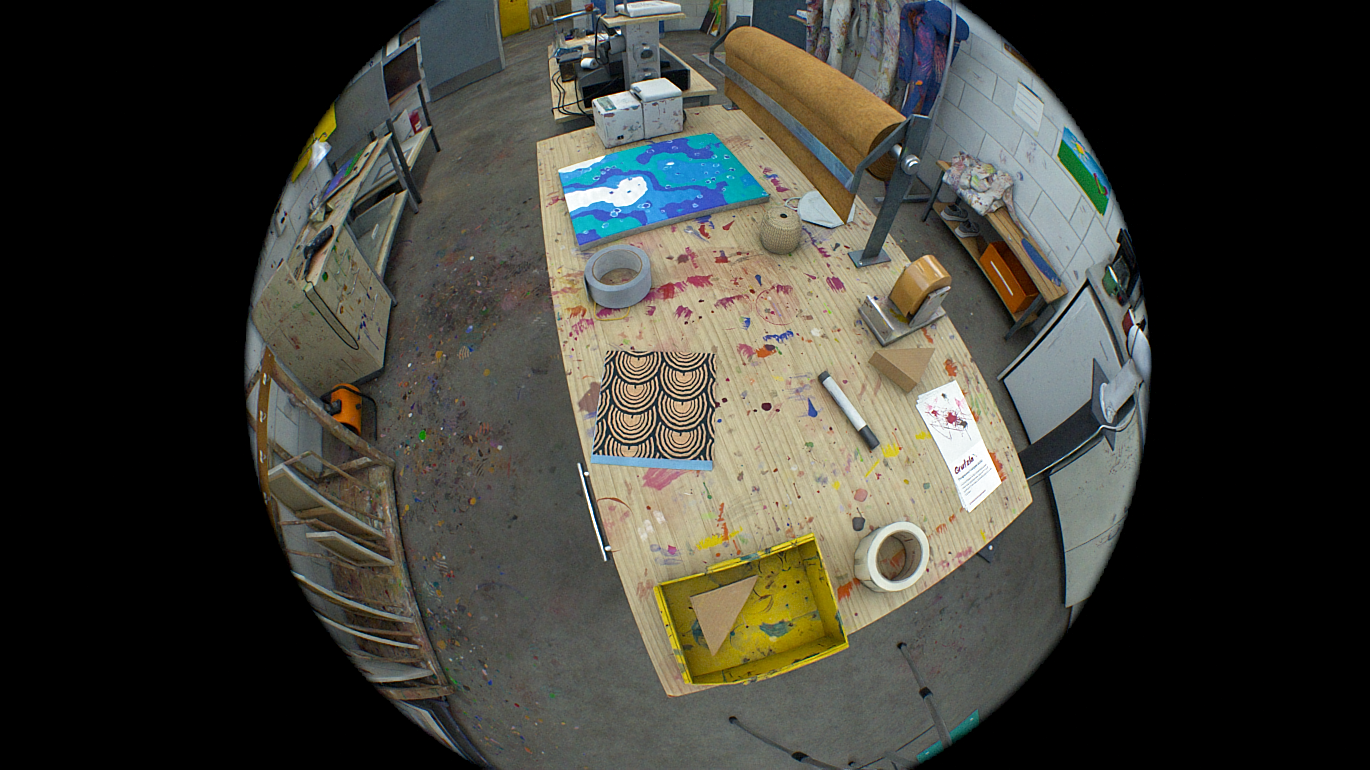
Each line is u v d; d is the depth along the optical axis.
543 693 1.023
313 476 1.185
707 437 0.596
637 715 1.009
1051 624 0.929
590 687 1.060
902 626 1.150
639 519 0.542
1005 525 0.511
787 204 0.837
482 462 1.451
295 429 1.142
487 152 2.517
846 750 0.862
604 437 0.594
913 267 0.602
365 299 1.454
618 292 0.664
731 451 0.589
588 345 0.669
